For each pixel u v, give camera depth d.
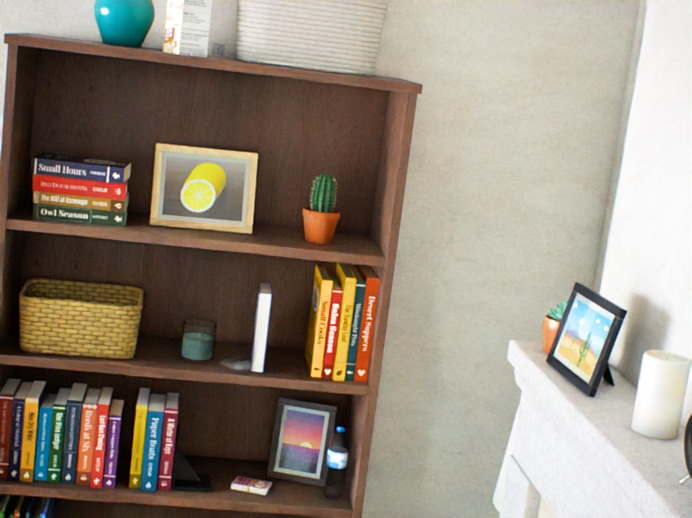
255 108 2.904
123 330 2.721
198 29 2.613
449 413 3.145
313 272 3.004
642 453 1.641
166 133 2.892
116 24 2.622
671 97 1.975
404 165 2.677
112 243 2.932
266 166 2.935
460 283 3.076
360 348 2.798
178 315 2.987
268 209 2.958
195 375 2.727
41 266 2.924
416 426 3.142
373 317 2.786
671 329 1.883
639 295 2.029
